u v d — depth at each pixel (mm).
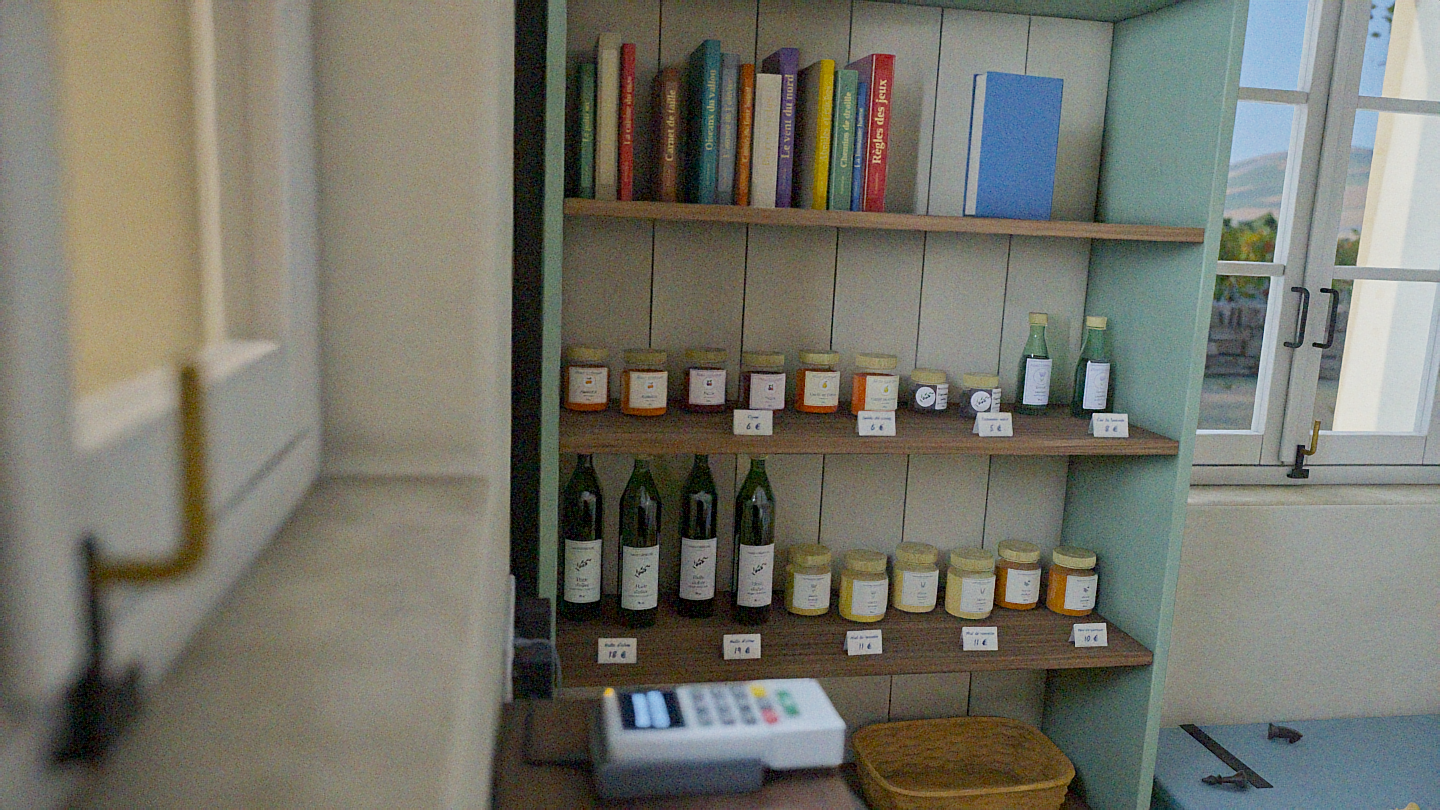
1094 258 1822
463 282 740
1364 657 2110
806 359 1652
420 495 704
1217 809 1709
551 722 848
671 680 1494
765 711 782
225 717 394
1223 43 1488
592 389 1579
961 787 1840
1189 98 1563
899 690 1916
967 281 1799
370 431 746
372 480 736
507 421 1196
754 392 1594
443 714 413
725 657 1536
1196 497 2010
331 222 717
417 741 385
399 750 376
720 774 750
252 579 536
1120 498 1732
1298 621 2066
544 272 1357
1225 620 2034
